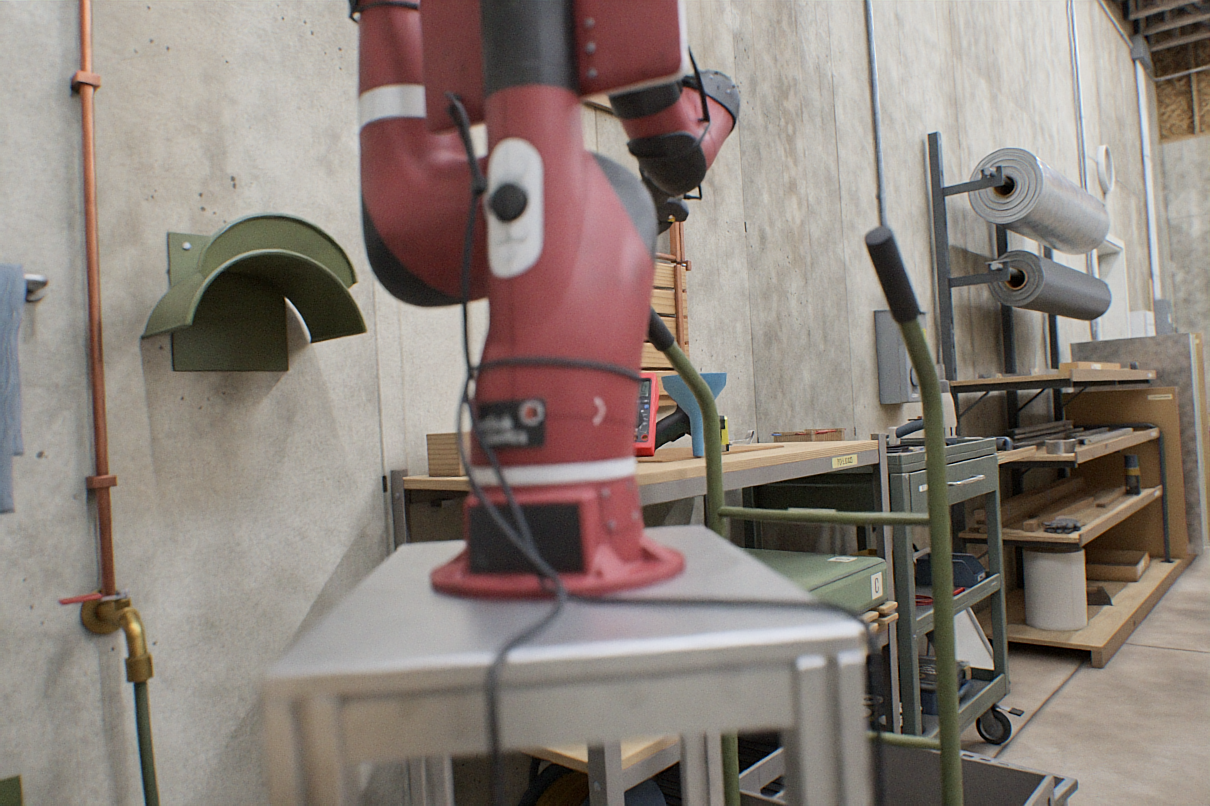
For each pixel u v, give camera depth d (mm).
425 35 778
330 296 1300
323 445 1410
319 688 457
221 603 1270
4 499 998
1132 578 3960
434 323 1590
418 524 1542
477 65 750
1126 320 6373
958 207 3724
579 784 1442
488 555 642
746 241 2410
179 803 1208
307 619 1373
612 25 693
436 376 1588
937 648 1029
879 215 3093
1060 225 3678
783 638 479
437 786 891
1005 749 2377
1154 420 4394
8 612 1064
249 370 1317
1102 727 2480
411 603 618
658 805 1483
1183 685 2774
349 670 458
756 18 2516
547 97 672
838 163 2867
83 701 1123
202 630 1247
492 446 653
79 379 1141
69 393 1131
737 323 2355
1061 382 3129
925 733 2121
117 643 1159
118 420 1175
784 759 513
